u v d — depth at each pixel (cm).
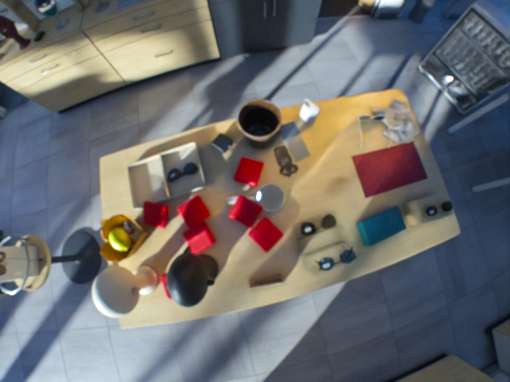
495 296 150.7
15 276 96.8
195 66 211.6
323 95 200.9
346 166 90.0
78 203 178.8
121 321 75.5
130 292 59.8
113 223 77.0
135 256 82.1
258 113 87.8
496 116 196.9
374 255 81.0
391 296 156.4
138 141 192.4
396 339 147.3
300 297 158.9
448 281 156.9
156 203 82.6
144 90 206.5
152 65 185.7
